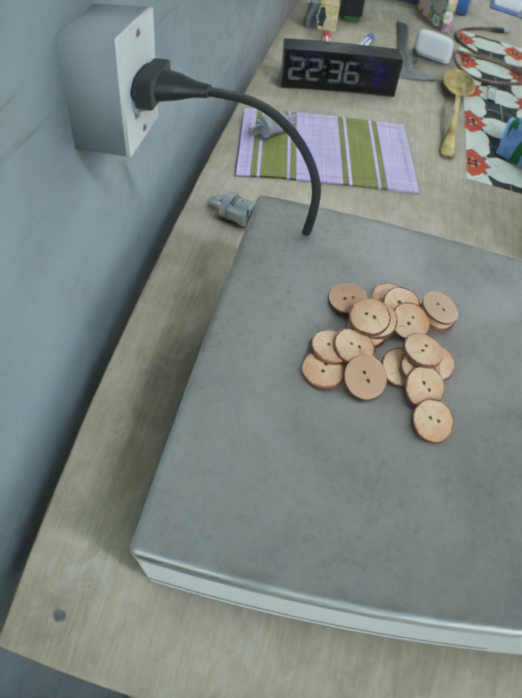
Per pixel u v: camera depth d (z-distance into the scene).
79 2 0.325
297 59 0.723
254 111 0.717
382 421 0.348
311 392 0.356
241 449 0.332
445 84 0.782
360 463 0.331
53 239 0.397
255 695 0.346
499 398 0.362
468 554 0.301
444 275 0.420
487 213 0.641
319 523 0.309
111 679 0.345
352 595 0.286
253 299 0.395
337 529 0.307
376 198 0.637
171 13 0.487
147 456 0.446
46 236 0.385
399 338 0.384
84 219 0.441
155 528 0.301
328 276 0.411
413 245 0.436
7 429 0.389
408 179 0.657
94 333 0.525
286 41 0.721
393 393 0.359
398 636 0.347
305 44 0.720
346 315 0.392
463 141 0.724
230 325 0.381
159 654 0.359
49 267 0.402
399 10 0.982
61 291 0.433
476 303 0.407
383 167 0.667
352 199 0.633
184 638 0.367
